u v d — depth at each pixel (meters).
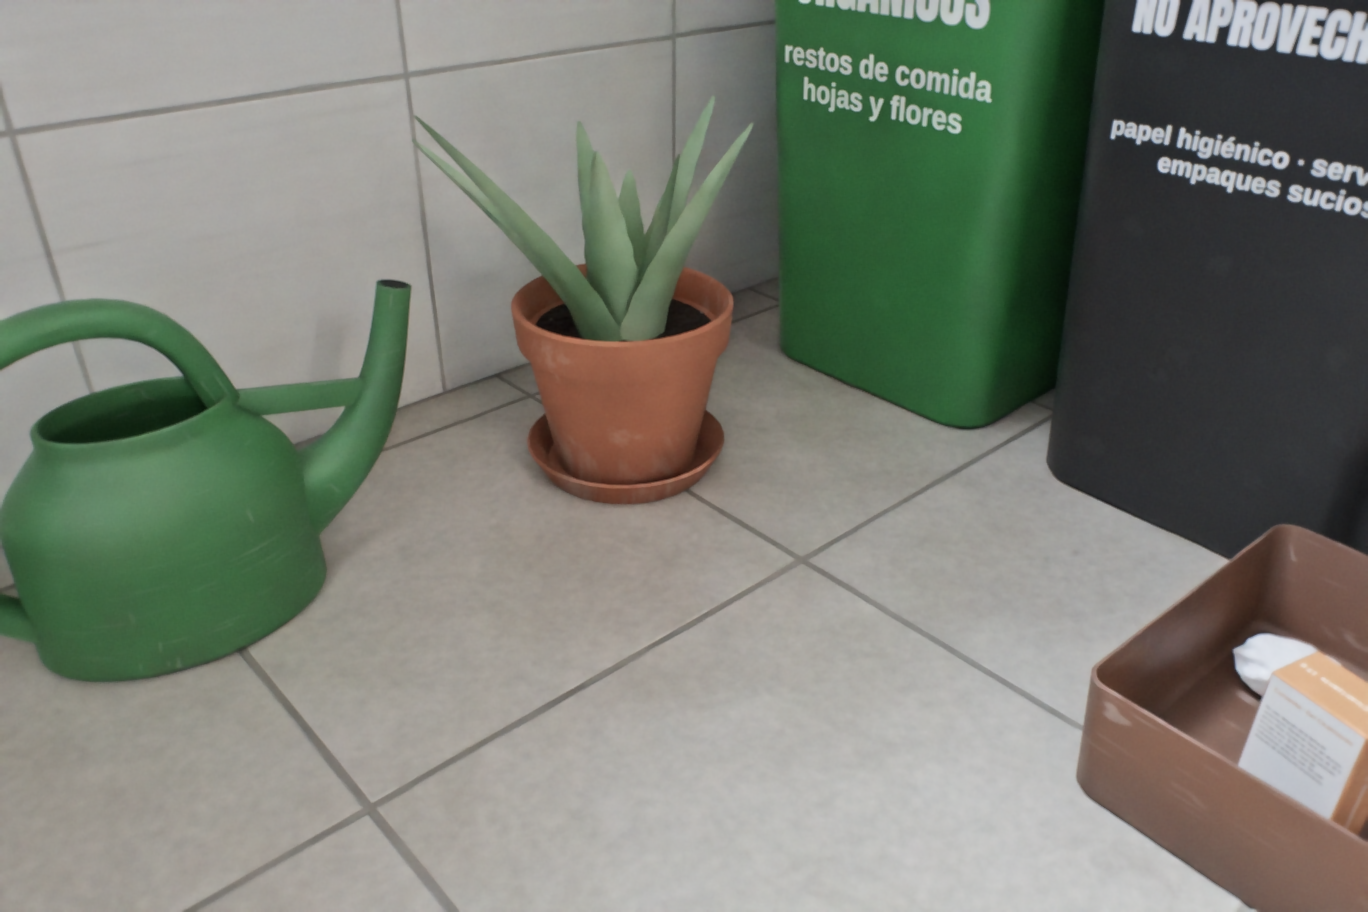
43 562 0.537
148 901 0.461
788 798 0.512
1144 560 0.679
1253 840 0.444
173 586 0.559
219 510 0.560
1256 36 0.554
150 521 0.541
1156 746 0.466
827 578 0.662
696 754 0.536
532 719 0.556
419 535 0.700
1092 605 0.640
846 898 0.464
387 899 0.463
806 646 0.607
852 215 0.815
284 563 0.605
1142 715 0.466
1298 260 0.579
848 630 0.619
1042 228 0.752
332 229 0.756
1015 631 0.619
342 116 0.729
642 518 0.718
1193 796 0.461
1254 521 0.655
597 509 0.728
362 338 0.805
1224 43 0.567
